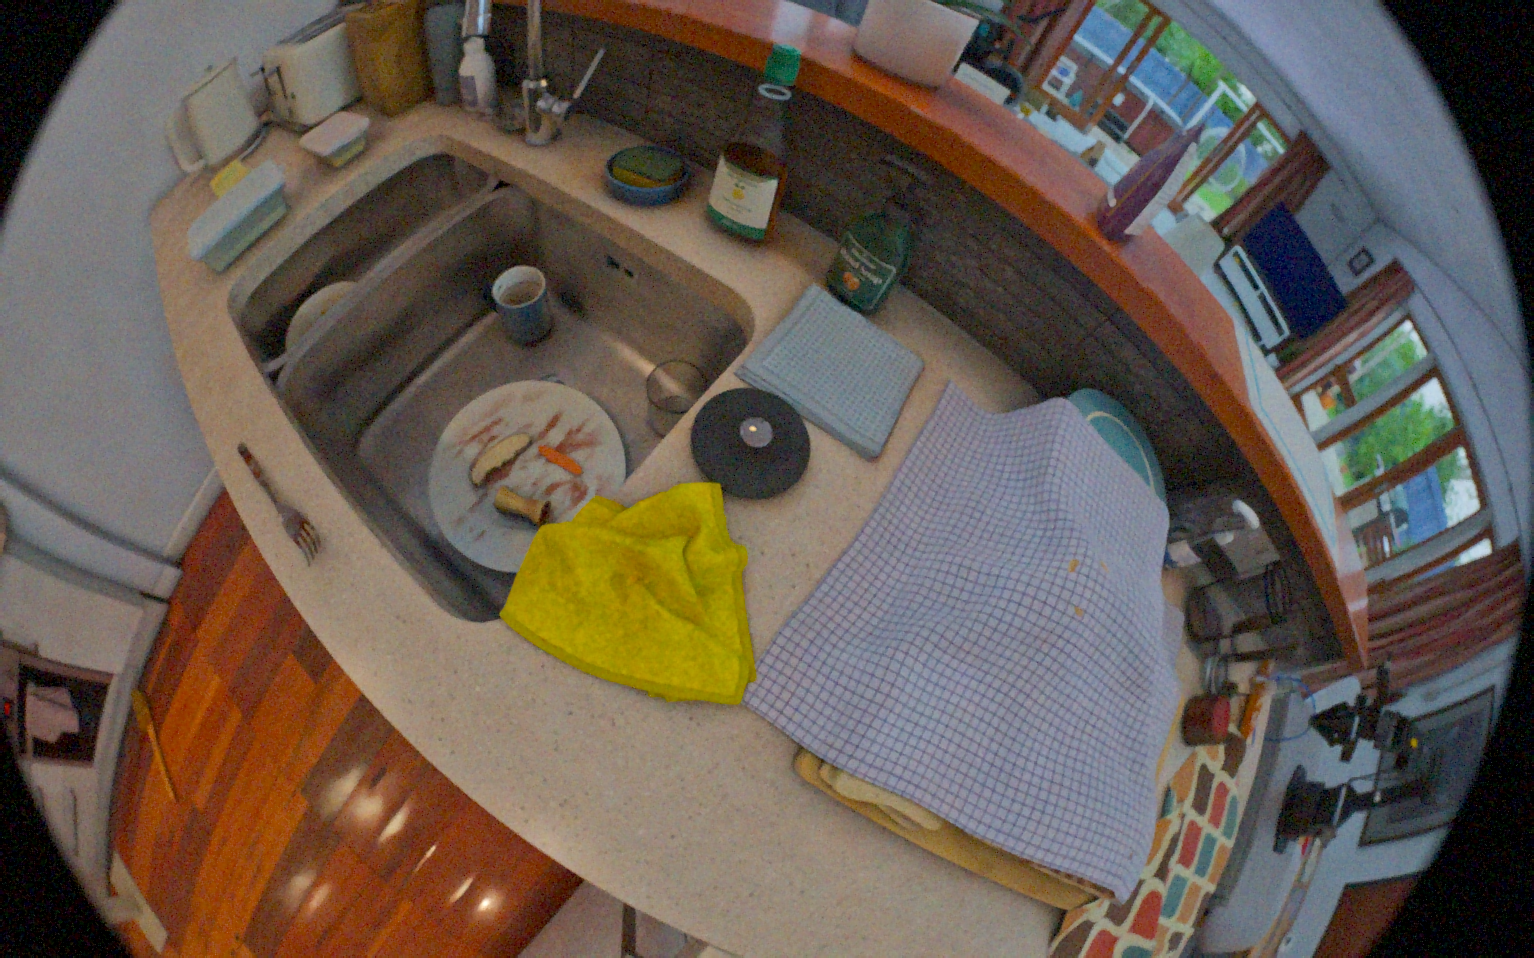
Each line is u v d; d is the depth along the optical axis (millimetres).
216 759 660
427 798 879
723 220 498
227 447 305
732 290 493
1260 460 331
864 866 306
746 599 376
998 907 299
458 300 607
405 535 466
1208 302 376
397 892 726
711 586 371
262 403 332
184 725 643
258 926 423
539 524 559
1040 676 315
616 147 554
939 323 538
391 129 510
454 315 619
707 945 260
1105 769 272
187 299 335
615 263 569
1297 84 1259
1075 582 315
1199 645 456
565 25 444
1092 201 364
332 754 838
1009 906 300
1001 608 328
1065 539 345
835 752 304
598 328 708
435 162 571
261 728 779
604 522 371
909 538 422
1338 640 342
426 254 498
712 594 369
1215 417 373
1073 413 411
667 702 326
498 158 513
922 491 444
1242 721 423
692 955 259
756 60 372
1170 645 446
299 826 700
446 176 602
